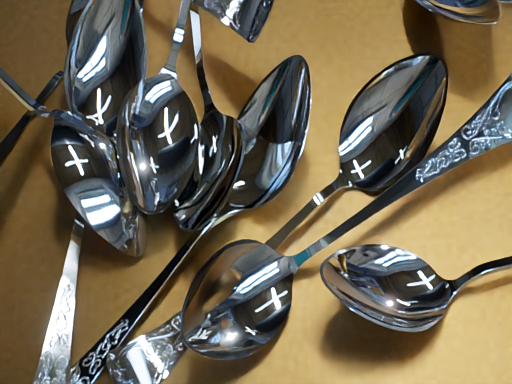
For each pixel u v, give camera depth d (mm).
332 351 410
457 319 412
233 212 430
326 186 429
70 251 424
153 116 445
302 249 426
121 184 425
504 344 407
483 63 452
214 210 417
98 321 420
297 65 430
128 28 453
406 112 434
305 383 406
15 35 471
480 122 428
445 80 423
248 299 416
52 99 458
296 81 431
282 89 435
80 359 413
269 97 437
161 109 447
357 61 456
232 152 435
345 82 453
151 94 446
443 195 431
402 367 406
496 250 421
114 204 422
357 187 433
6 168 447
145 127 443
